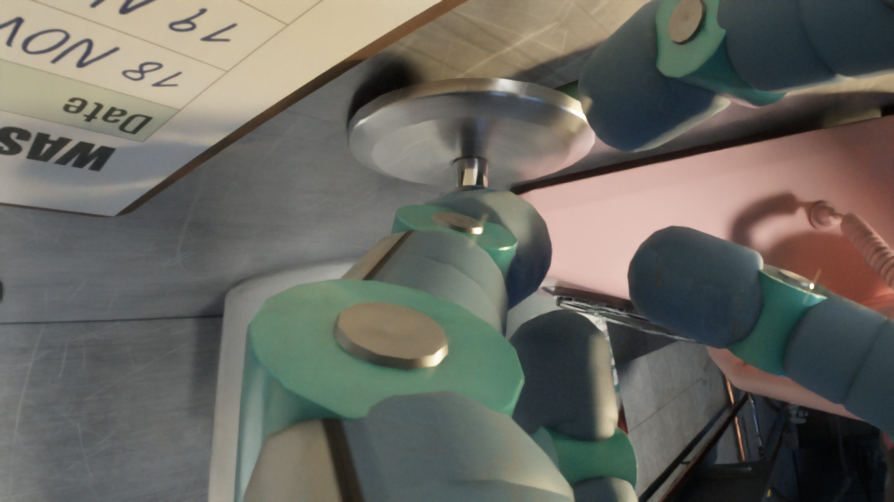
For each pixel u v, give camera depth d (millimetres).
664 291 75
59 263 201
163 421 369
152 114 100
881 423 57
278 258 265
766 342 68
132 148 112
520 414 74
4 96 81
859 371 58
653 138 67
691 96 57
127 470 338
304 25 84
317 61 95
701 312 73
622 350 1053
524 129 118
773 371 68
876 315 60
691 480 1218
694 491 1172
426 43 103
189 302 346
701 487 1187
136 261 221
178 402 383
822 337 62
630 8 101
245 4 75
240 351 436
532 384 74
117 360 357
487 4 94
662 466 1092
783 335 67
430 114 112
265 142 134
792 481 2527
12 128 91
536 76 124
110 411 342
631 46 60
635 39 59
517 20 100
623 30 62
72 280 232
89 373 339
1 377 293
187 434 380
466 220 54
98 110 94
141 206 159
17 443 289
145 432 357
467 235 50
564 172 206
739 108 165
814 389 64
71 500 303
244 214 187
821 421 2927
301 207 191
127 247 199
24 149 100
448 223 51
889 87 163
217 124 110
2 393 291
